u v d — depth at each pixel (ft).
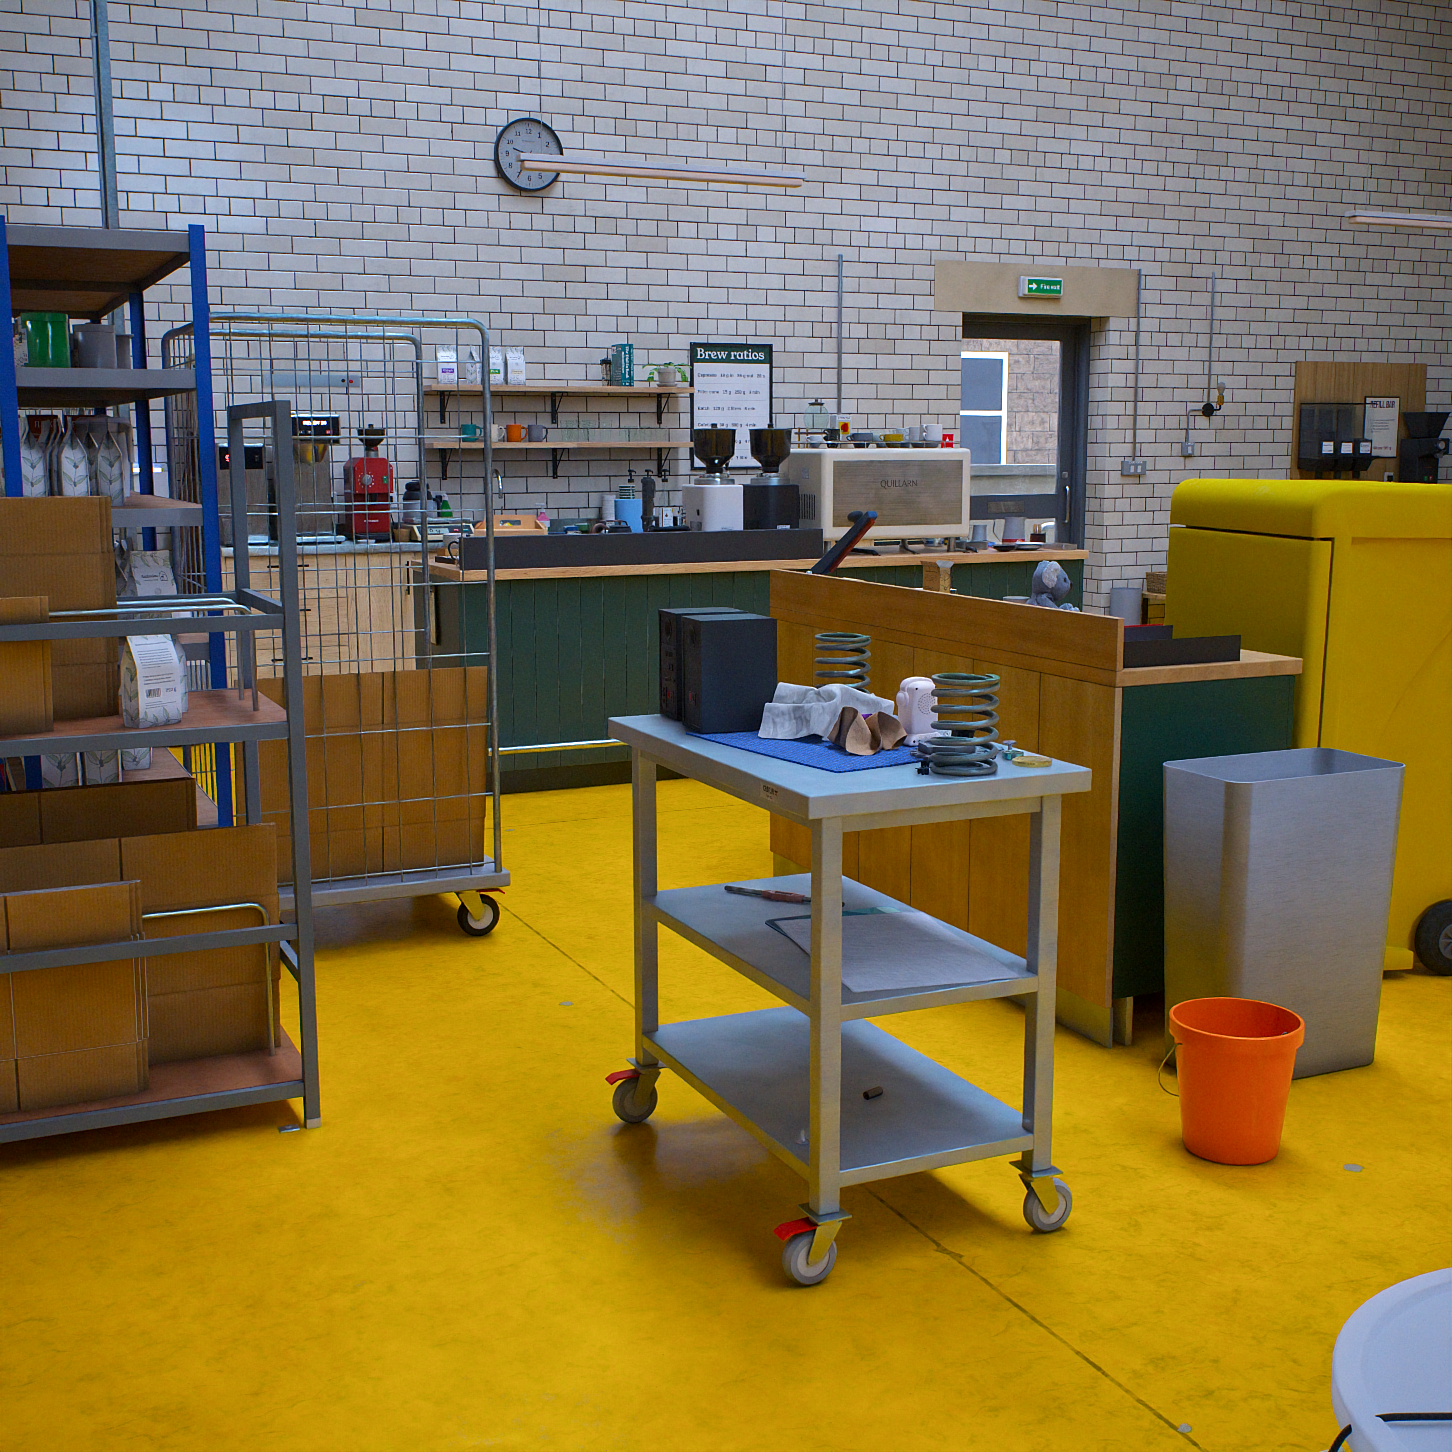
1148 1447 8.254
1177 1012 11.834
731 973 15.640
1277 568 15.122
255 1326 9.405
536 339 31.646
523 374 31.180
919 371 35.003
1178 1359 9.044
